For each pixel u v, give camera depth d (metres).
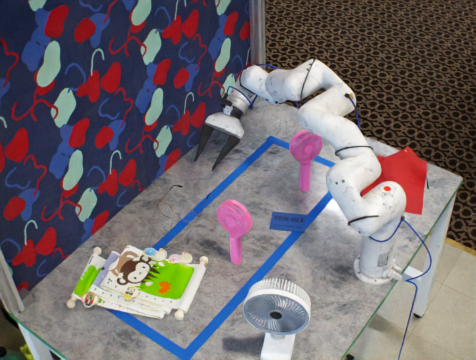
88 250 2.075
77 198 1.995
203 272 1.980
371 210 1.724
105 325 1.864
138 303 1.905
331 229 2.108
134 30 1.919
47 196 1.879
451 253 2.988
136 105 2.063
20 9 1.538
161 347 1.807
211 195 2.238
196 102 2.328
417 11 4.642
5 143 1.668
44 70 1.687
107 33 1.831
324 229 2.110
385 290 1.923
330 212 2.163
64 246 2.024
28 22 1.577
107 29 1.824
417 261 2.965
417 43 4.316
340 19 4.558
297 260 2.021
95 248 2.038
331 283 1.952
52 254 1.990
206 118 2.420
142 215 2.181
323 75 1.893
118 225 2.151
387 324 2.724
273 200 2.212
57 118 1.797
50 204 1.902
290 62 4.168
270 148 2.403
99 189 2.067
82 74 1.813
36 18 1.593
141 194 2.253
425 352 2.609
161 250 2.055
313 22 4.533
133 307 1.895
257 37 2.429
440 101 3.838
